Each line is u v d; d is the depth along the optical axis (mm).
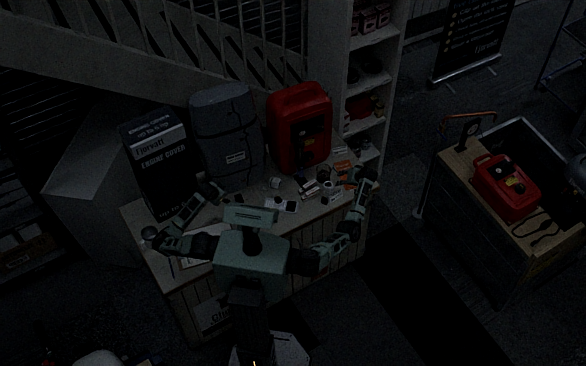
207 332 3545
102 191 3335
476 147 3895
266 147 3494
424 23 5482
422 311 4078
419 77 5380
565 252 3863
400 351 3890
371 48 3735
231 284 2478
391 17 3397
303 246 3507
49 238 3652
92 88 4067
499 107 5329
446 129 5070
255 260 2382
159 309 3773
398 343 3919
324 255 2533
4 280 3568
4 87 3611
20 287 3682
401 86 5277
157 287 3640
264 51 3480
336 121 3702
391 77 3689
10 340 3482
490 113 3747
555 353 4059
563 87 5631
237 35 4275
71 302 3692
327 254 2555
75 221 3463
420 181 4709
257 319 2493
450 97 5298
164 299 3518
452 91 5335
